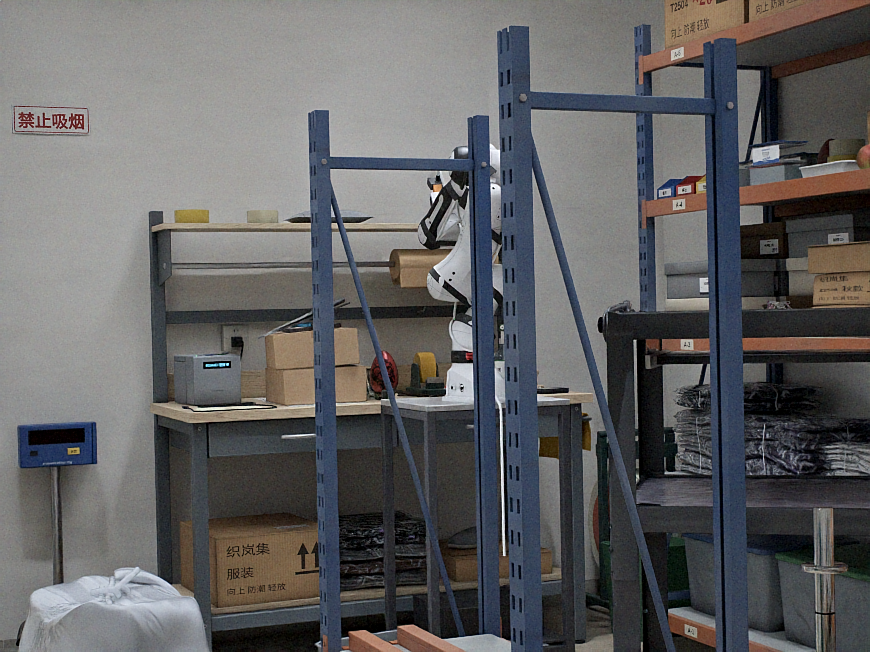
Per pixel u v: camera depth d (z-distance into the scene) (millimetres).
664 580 3455
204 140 4832
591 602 5205
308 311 4902
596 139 5392
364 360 5049
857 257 3776
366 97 5048
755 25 4050
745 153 5003
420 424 4505
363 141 5044
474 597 4210
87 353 4689
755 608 4303
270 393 4557
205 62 4833
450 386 4176
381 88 5069
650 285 4616
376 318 4995
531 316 2231
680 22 4521
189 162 4813
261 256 4908
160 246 4652
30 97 4619
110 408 4718
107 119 4711
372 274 5059
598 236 5396
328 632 3108
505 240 2267
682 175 5370
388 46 5078
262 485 4912
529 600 2231
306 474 4970
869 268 3730
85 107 4680
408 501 5113
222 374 4509
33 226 4624
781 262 4422
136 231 4748
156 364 4694
